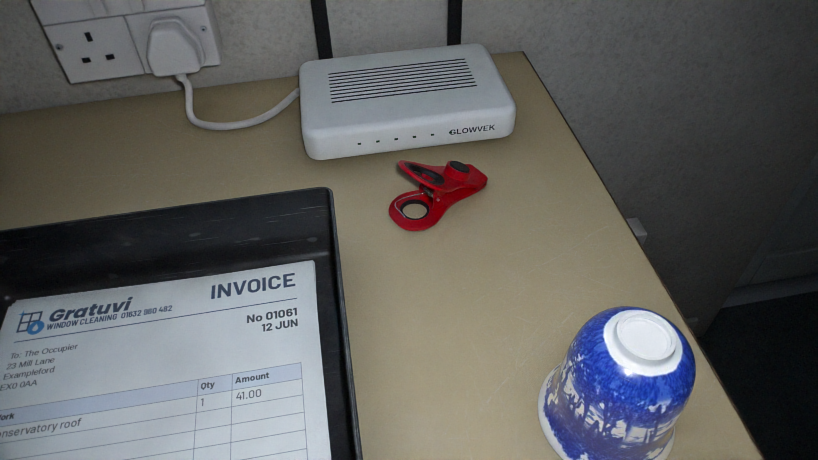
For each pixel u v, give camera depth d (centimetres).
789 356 116.2
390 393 34.7
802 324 121.5
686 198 86.1
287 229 40.0
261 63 58.9
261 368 33.7
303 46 58.3
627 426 27.3
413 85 51.7
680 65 67.8
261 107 56.2
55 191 48.5
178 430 31.1
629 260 41.4
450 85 51.6
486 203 45.9
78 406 32.2
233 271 41.2
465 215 45.0
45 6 47.2
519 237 43.3
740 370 114.4
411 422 33.3
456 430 32.9
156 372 33.7
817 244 122.6
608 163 77.9
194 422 31.5
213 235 39.3
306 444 30.5
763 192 88.3
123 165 50.6
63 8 47.6
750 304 125.6
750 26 65.2
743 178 85.0
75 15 48.2
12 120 56.3
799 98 74.9
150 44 48.7
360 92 51.2
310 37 57.7
